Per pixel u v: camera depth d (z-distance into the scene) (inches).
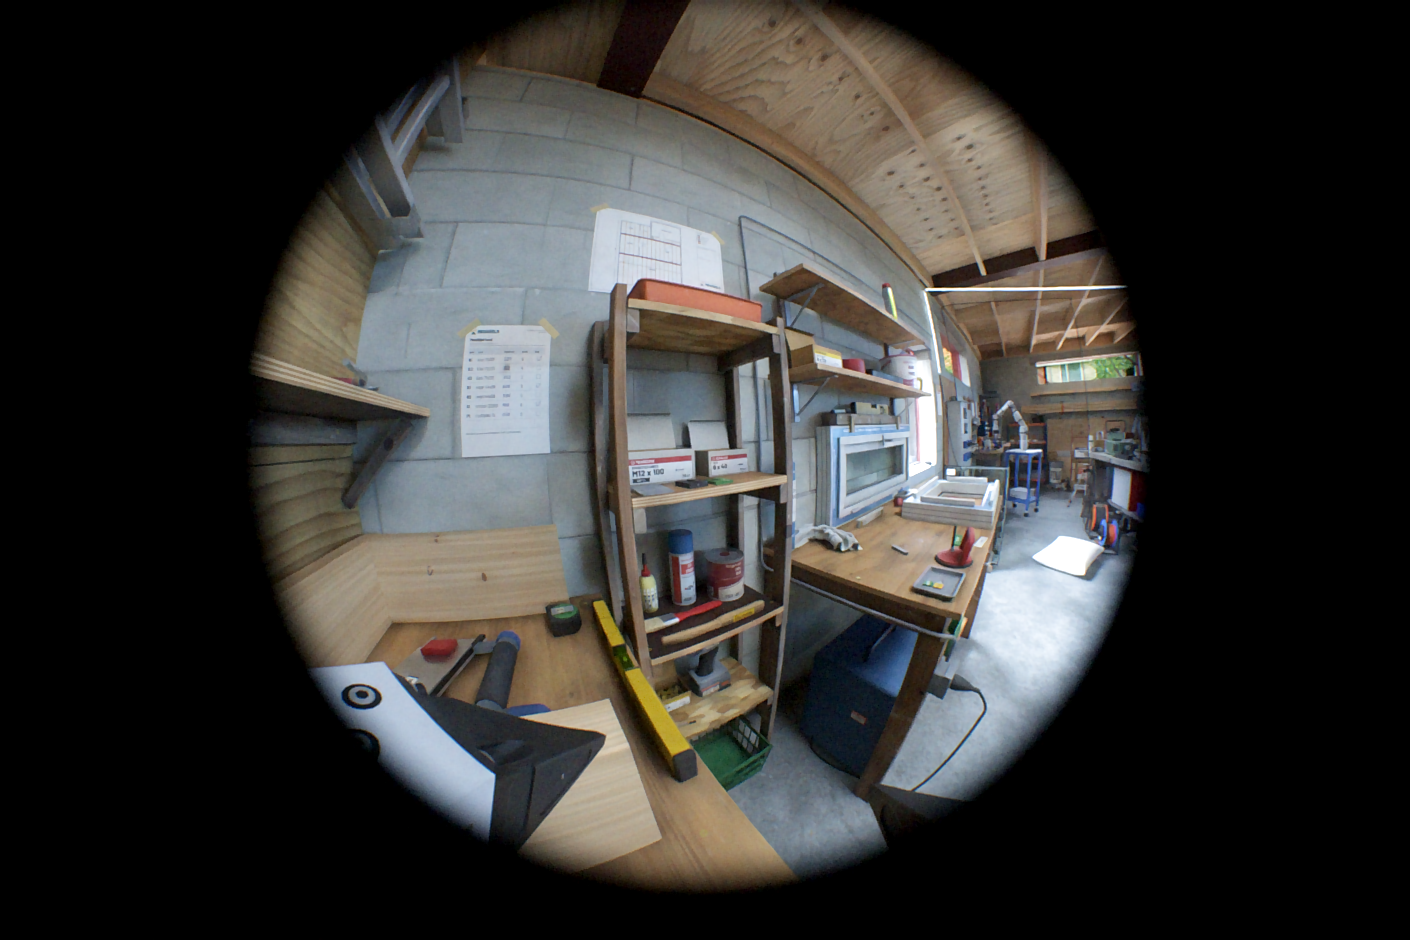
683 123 31.27
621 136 26.32
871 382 36.81
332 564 8.51
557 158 22.59
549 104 20.74
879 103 27.22
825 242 47.21
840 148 41.32
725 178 34.99
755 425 35.82
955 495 45.09
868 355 52.10
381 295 15.02
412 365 17.41
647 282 19.91
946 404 86.42
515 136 19.50
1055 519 71.51
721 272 33.78
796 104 32.03
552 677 13.14
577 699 11.69
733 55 23.01
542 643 16.40
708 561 28.55
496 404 21.66
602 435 24.80
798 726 31.50
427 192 15.72
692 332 24.43
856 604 22.98
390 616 13.11
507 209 20.66
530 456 23.23
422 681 8.23
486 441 21.18
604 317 26.64
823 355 32.30
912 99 23.85
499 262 21.02
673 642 20.32
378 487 15.56
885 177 46.63
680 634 20.68
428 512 18.08
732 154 36.11
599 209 25.72
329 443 10.68
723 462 27.57
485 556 18.41
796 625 40.59
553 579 21.16
